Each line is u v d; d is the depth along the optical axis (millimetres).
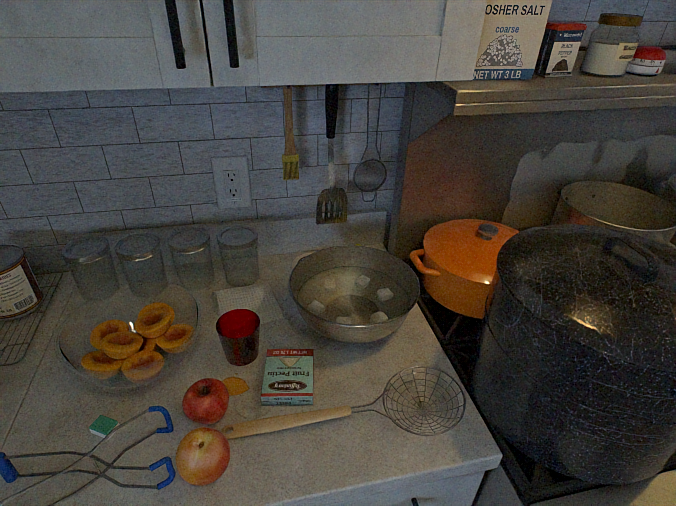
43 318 898
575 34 774
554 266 617
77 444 669
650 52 812
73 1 495
